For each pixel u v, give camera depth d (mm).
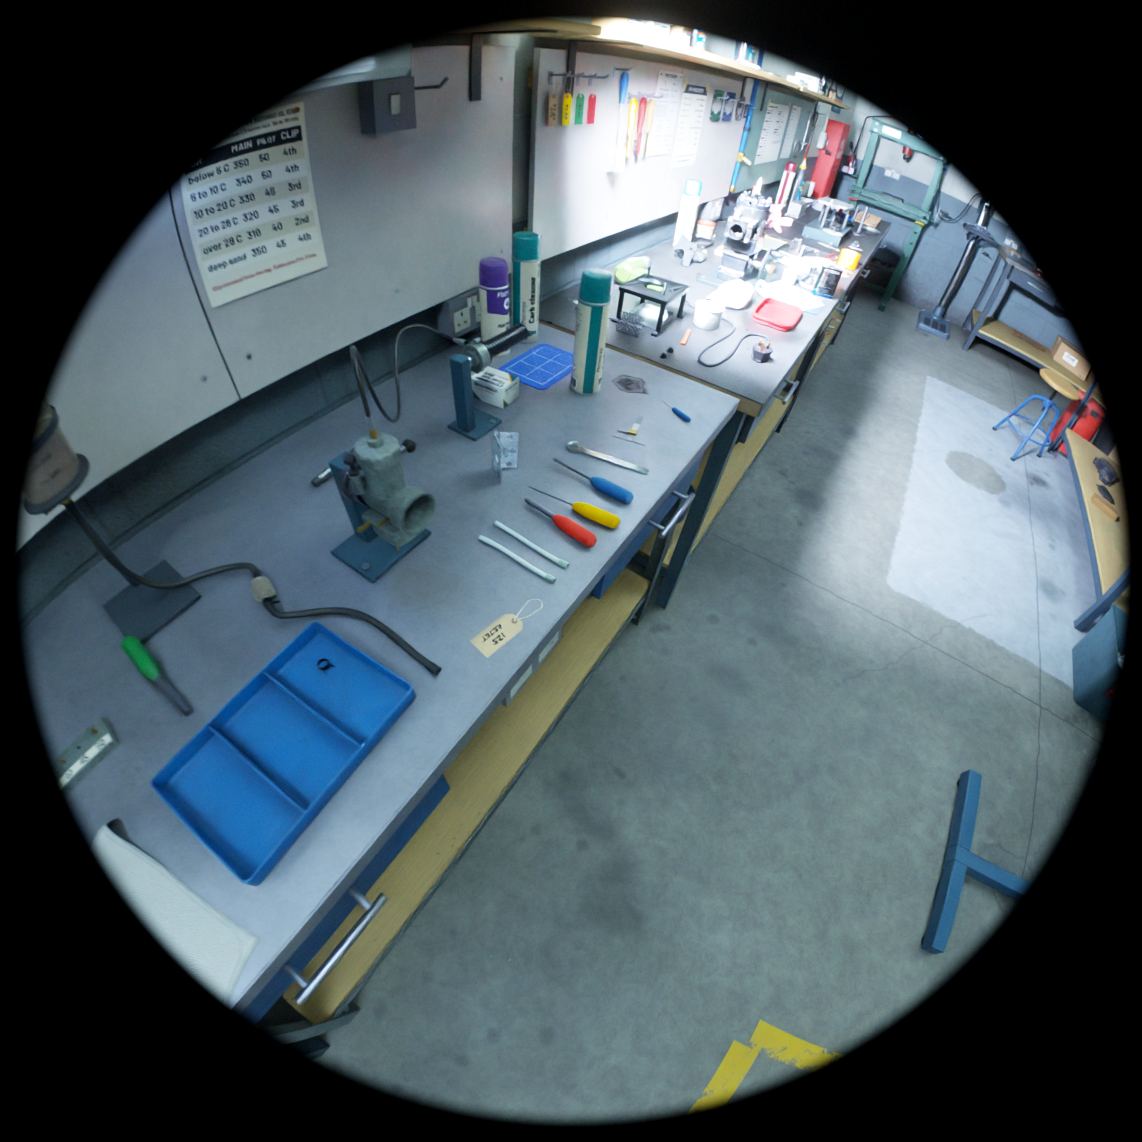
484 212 964
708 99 1441
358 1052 918
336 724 544
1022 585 2031
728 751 1472
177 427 666
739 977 1091
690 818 1340
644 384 1072
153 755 497
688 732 1502
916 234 3677
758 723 1537
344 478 595
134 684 547
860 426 2731
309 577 674
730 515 2144
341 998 844
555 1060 957
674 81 1227
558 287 1386
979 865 1211
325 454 843
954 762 1481
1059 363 3536
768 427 2226
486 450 881
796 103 2134
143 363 578
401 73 532
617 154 1178
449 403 967
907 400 3017
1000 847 1297
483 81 769
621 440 932
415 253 879
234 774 495
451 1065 929
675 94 1270
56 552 599
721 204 1979
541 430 933
